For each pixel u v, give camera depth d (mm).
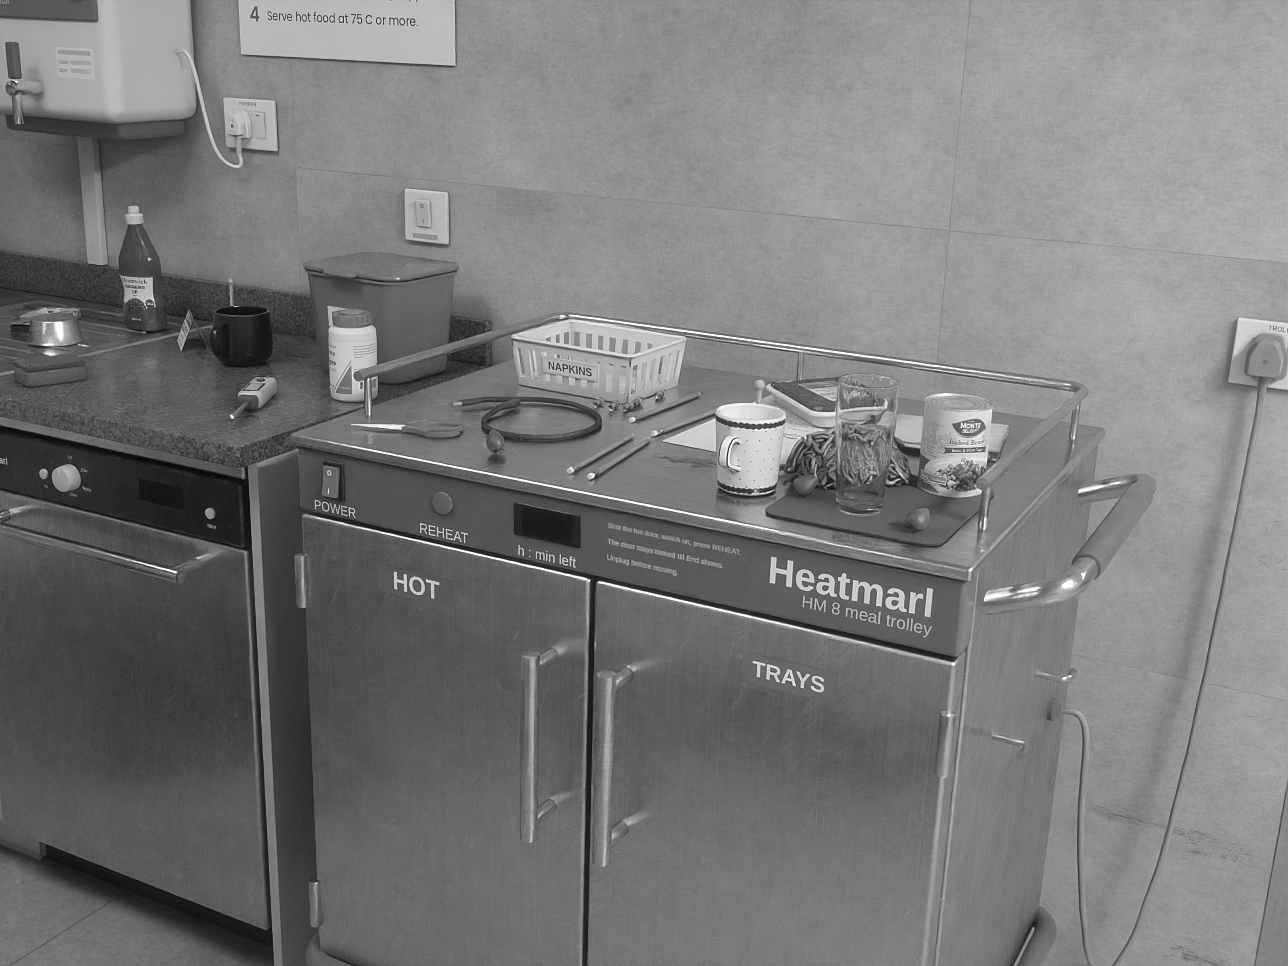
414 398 2032
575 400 2049
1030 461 1832
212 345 2424
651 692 1696
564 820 1807
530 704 1709
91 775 2412
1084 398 1934
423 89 2479
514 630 1768
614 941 1818
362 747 1938
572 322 2216
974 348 2145
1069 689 2209
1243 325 1956
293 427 2133
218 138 2716
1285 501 1996
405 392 2347
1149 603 2119
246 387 2234
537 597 1739
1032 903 2160
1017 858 1990
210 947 2436
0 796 2547
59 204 2954
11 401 2227
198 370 2441
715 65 2223
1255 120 1896
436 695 1854
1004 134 2048
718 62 2220
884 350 2211
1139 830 2213
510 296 2502
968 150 2077
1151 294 2010
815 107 2166
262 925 2305
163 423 2132
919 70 2081
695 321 2348
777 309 2276
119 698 2329
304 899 2338
